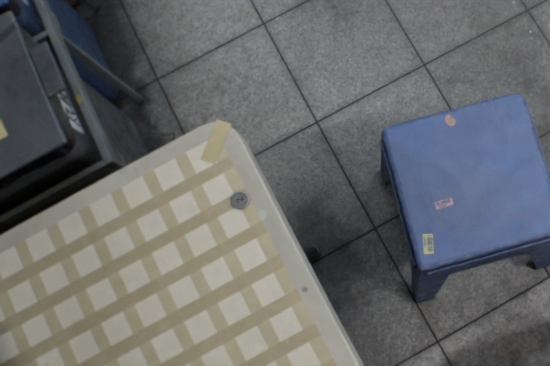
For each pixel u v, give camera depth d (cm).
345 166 170.9
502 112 129.0
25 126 115.5
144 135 172.7
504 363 160.4
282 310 91.6
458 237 123.8
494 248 123.6
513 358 160.7
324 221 167.8
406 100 174.6
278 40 178.2
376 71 176.3
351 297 163.8
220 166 95.9
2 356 90.1
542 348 161.1
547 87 175.3
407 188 125.8
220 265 92.9
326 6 180.3
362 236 167.0
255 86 175.5
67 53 133.6
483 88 175.3
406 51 177.5
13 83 117.3
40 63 118.3
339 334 90.9
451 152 127.3
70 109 126.7
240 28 179.0
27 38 122.0
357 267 165.4
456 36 178.4
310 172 170.5
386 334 161.9
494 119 128.7
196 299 91.9
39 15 137.4
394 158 127.1
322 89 175.3
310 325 91.2
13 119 115.8
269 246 93.5
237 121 173.5
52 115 116.0
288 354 90.3
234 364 90.0
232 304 91.8
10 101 116.5
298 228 167.5
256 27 179.1
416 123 128.5
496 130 128.2
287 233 93.9
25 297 91.9
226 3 180.6
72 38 153.7
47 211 94.6
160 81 175.9
